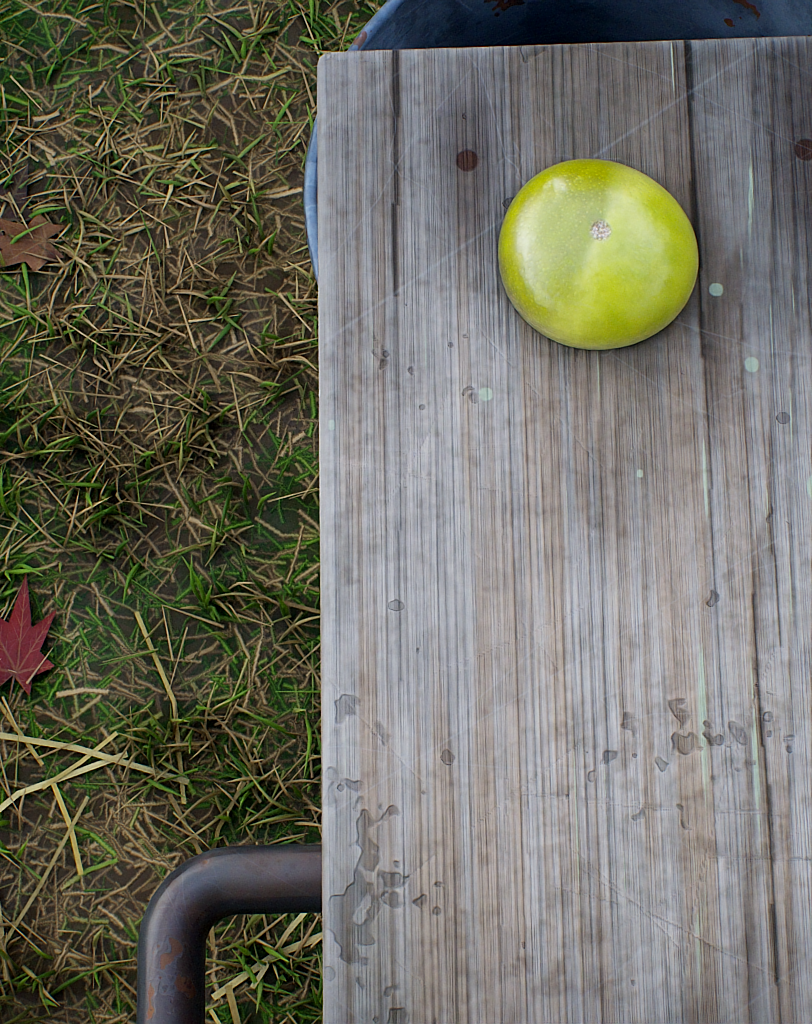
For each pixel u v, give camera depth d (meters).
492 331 0.486
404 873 0.455
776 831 0.455
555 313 0.476
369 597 0.471
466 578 0.471
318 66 0.506
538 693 0.464
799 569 0.469
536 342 0.485
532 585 0.470
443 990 0.449
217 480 1.329
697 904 0.451
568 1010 0.447
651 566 0.470
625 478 0.476
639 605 0.468
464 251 0.491
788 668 0.464
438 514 0.475
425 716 0.464
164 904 0.548
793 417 0.478
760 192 0.492
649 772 0.459
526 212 0.479
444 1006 0.448
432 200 0.495
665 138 0.496
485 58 0.503
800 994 0.446
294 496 1.335
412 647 0.468
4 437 1.348
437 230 0.493
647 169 0.495
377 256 0.491
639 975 0.448
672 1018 0.446
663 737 0.461
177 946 0.545
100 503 1.330
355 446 0.480
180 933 0.546
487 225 0.492
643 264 0.473
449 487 0.477
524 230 0.478
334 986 0.450
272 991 1.257
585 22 1.213
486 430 0.480
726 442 0.477
